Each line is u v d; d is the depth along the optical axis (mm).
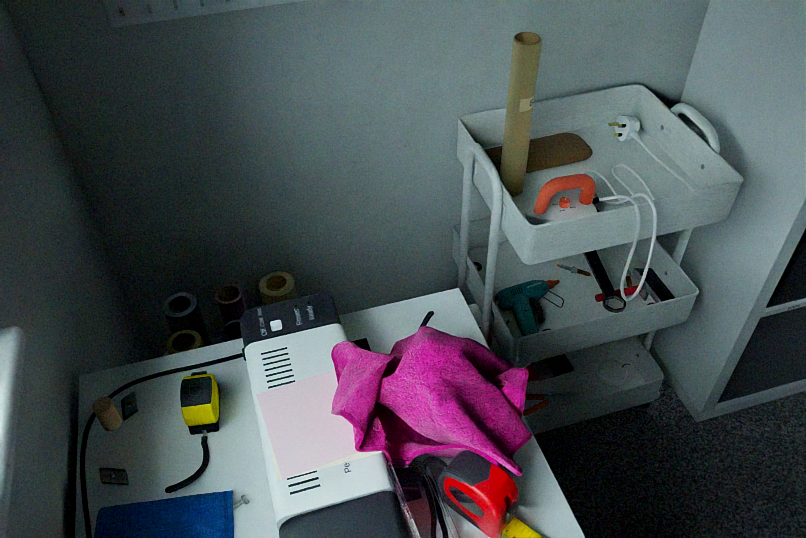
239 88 1248
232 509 815
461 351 767
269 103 1284
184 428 901
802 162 1251
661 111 1415
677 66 1505
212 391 880
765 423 1753
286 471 766
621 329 1429
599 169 1396
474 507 770
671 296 1487
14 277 826
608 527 1568
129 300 1498
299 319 926
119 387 948
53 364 898
